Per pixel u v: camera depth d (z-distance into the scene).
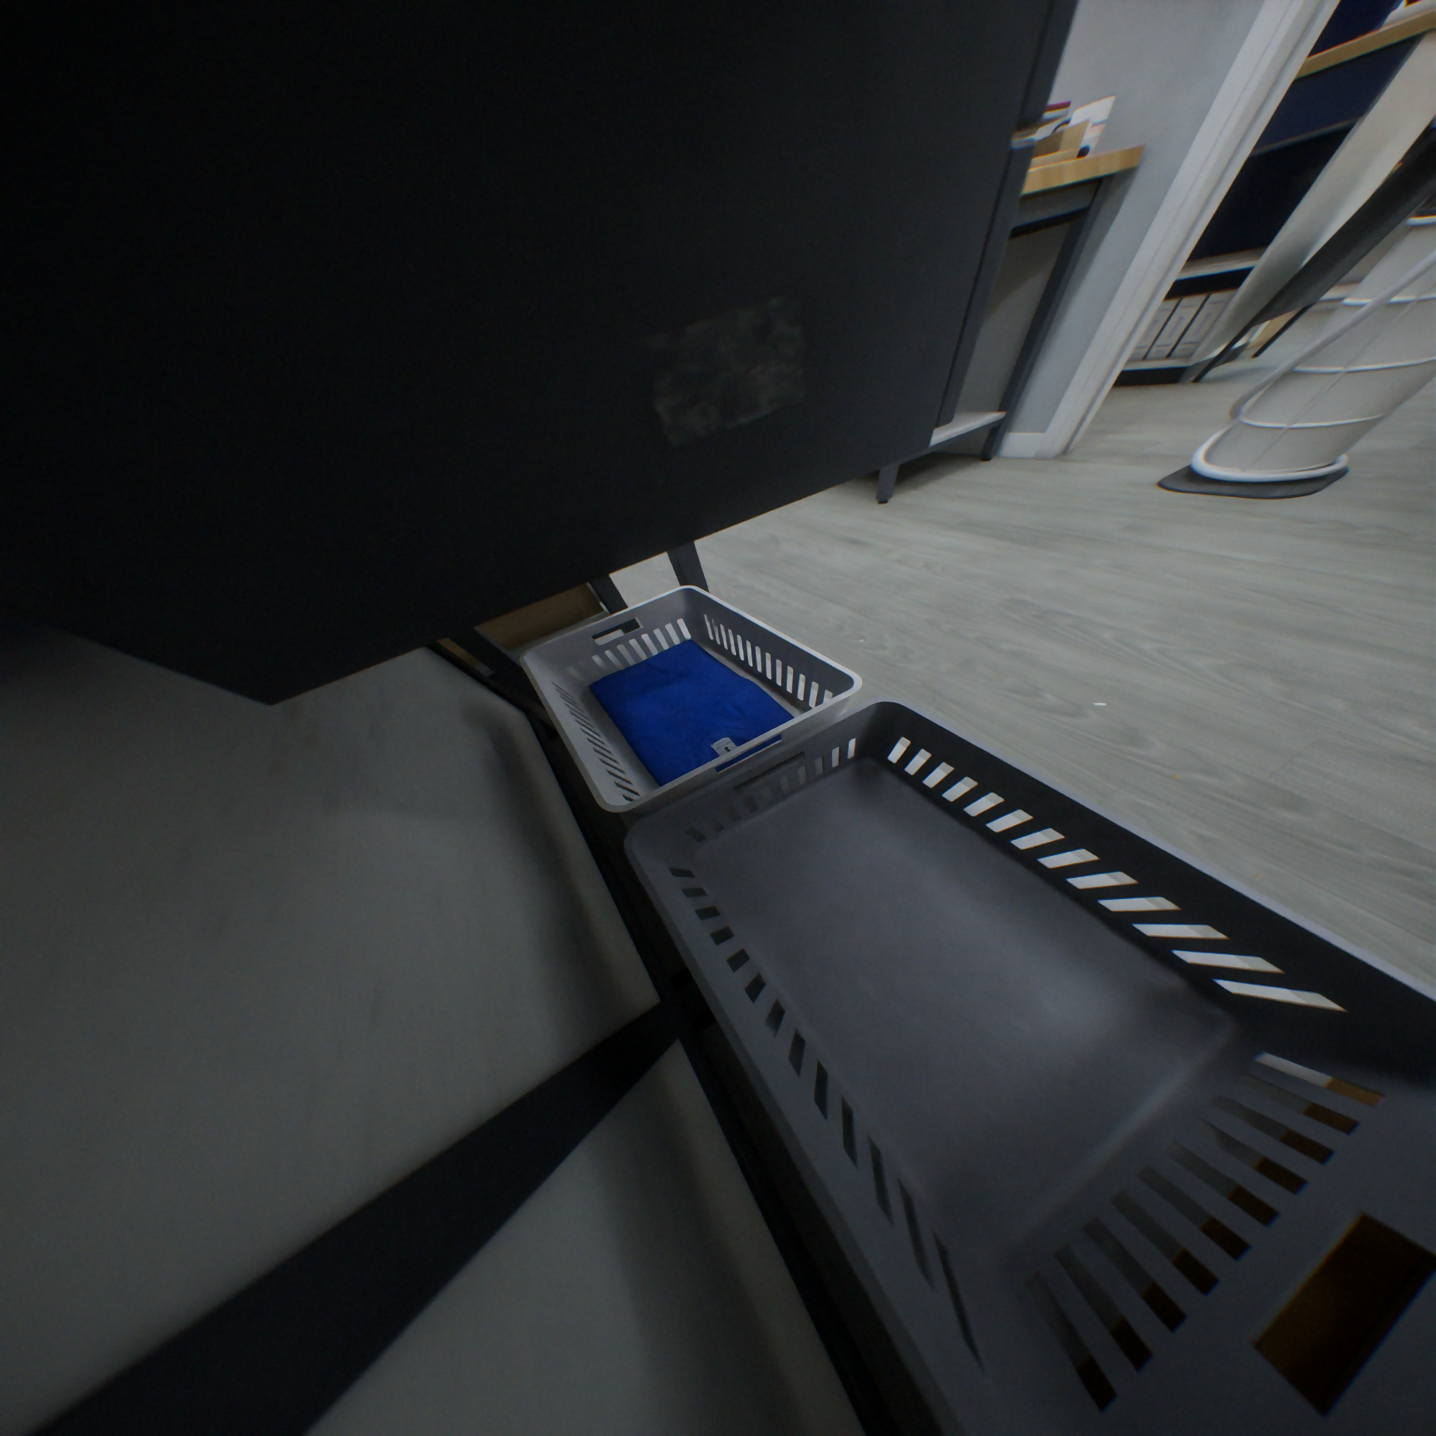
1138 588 0.860
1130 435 1.458
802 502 1.627
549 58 0.090
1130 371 1.847
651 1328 0.179
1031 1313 0.197
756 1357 0.211
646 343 0.138
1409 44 1.056
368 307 0.104
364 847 0.238
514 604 0.189
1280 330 1.715
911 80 0.120
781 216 0.129
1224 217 1.647
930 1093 0.276
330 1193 0.129
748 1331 0.218
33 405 0.093
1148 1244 0.196
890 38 0.112
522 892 0.341
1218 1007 0.278
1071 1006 0.294
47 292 0.084
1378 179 1.373
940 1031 0.298
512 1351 0.137
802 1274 0.277
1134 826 0.256
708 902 0.368
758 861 0.418
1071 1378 0.171
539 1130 0.193
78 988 0.117
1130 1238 0.202
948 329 0.188
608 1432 0.143
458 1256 0.137
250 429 0.111
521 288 0.115
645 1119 0.268
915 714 0.360
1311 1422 0.134
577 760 0.398
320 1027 0.158
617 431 0.154
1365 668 0.625
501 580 0.177
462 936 0.251
